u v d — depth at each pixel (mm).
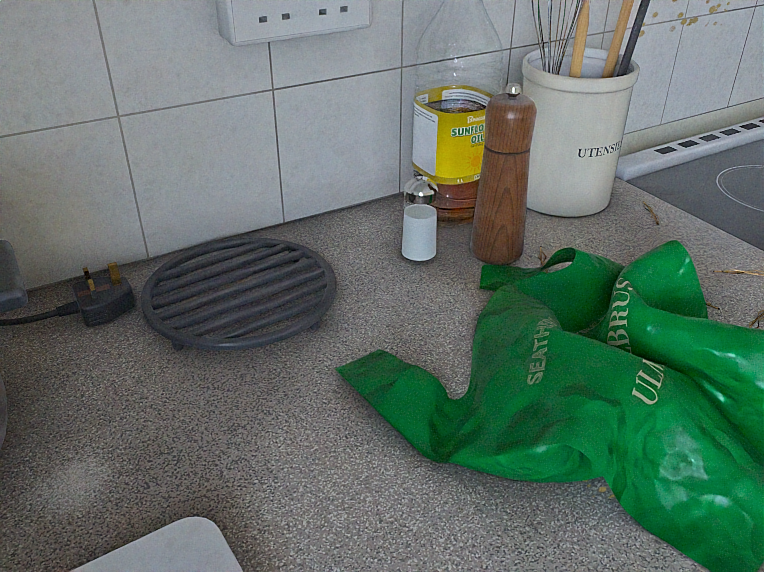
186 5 634
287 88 723
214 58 670
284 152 757
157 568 417
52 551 447
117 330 637
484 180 696
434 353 613
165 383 578
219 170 728
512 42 842
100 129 647
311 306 645
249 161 740
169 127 679
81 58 611
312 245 763
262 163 749
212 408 555
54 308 664
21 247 662
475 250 738
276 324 646
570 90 736
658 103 1034
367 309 666
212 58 669
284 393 569
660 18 951
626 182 901
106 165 666
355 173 817
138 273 715
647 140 1075
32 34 583
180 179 711
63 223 672
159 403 559
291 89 725
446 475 500
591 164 783
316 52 720
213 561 421
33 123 616
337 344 622
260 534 459
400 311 664
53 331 635
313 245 763
